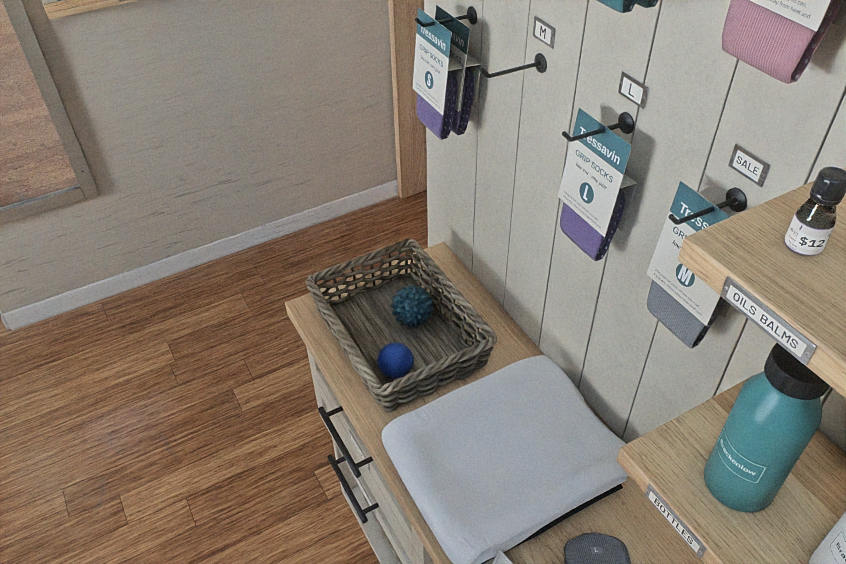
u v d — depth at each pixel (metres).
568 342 1.235
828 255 0.565
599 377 1.186
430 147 1.493
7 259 2.339
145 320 2.513
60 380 2.331
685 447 0.792
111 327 2.493
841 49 0.630
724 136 0.778
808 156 0.696
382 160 2.854
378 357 1.269
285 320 2.501
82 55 2.074
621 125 0.901
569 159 0.966
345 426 1.447
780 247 0.572
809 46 0.622
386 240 2.792
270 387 2.296
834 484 0.757
